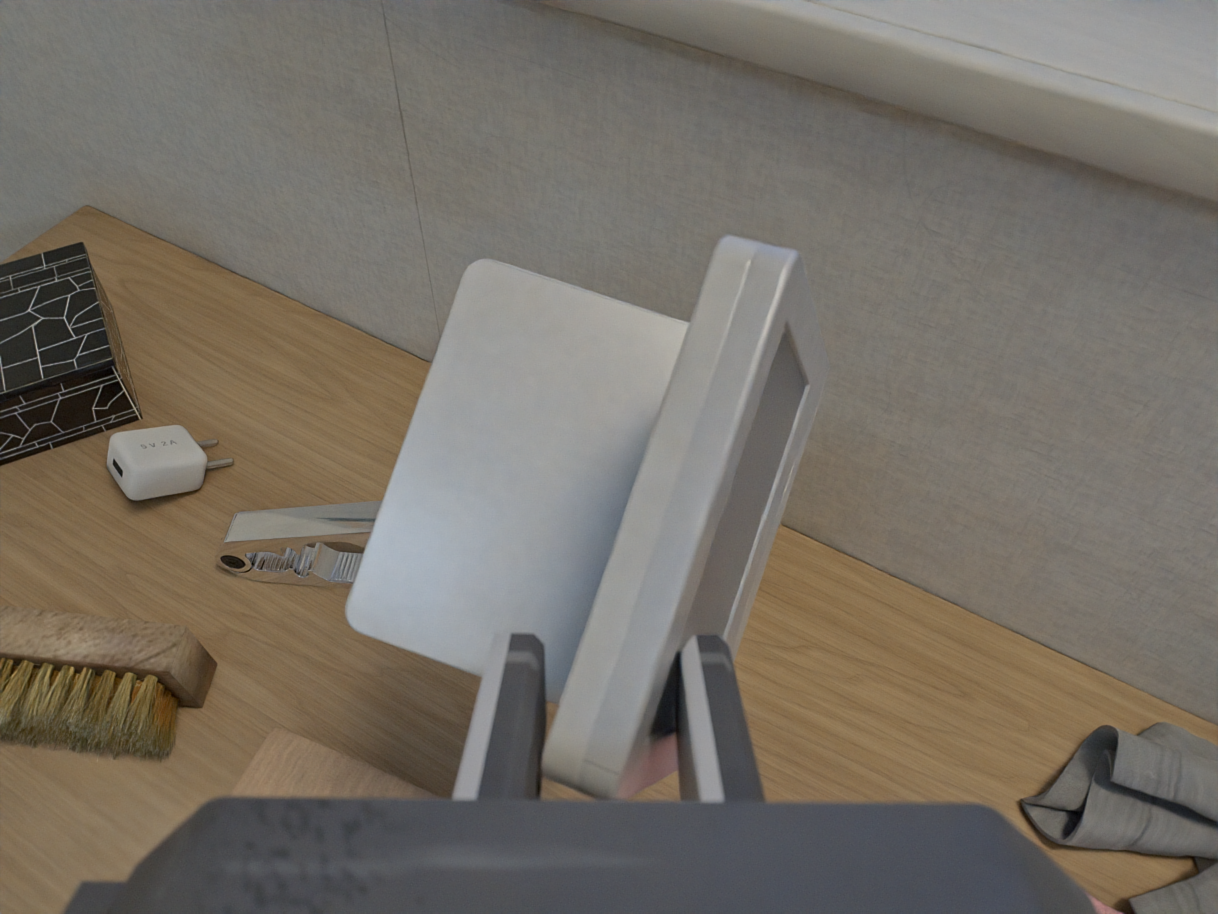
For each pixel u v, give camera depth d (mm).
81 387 569
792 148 389
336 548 544
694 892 104
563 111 438
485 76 448
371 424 600
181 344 645
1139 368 373
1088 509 431
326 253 616
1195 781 423
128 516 559
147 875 114
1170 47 322
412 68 469
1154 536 422
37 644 455
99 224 724
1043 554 464
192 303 669
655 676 156
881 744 471
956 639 505
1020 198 353
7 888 434
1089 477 420
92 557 542
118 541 549
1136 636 468
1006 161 346
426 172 514
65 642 456
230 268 694
